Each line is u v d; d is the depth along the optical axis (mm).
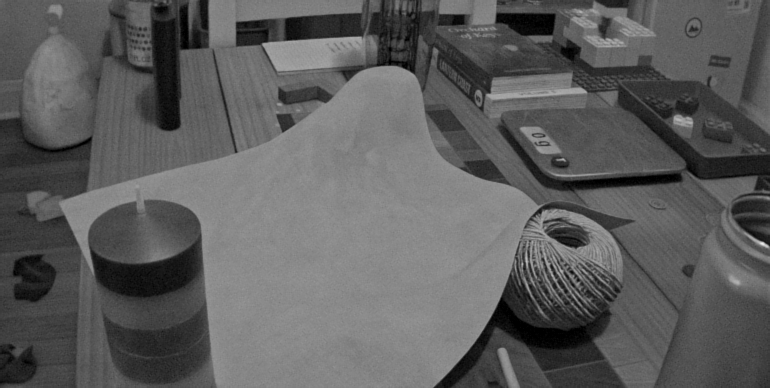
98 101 864
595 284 529
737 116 893
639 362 541
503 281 527
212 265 610
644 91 951
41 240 1882
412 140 768
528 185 756
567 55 1074
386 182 712
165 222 388
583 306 532
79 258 1832
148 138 791
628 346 556
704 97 956
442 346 513
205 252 624
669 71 2466
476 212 675
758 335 337
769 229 382
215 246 632
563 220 571
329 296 570
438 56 990
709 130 871
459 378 520
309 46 1027
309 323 532
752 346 341
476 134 844
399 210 665
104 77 924
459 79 941
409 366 505
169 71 774
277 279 602
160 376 407
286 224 642
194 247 388
